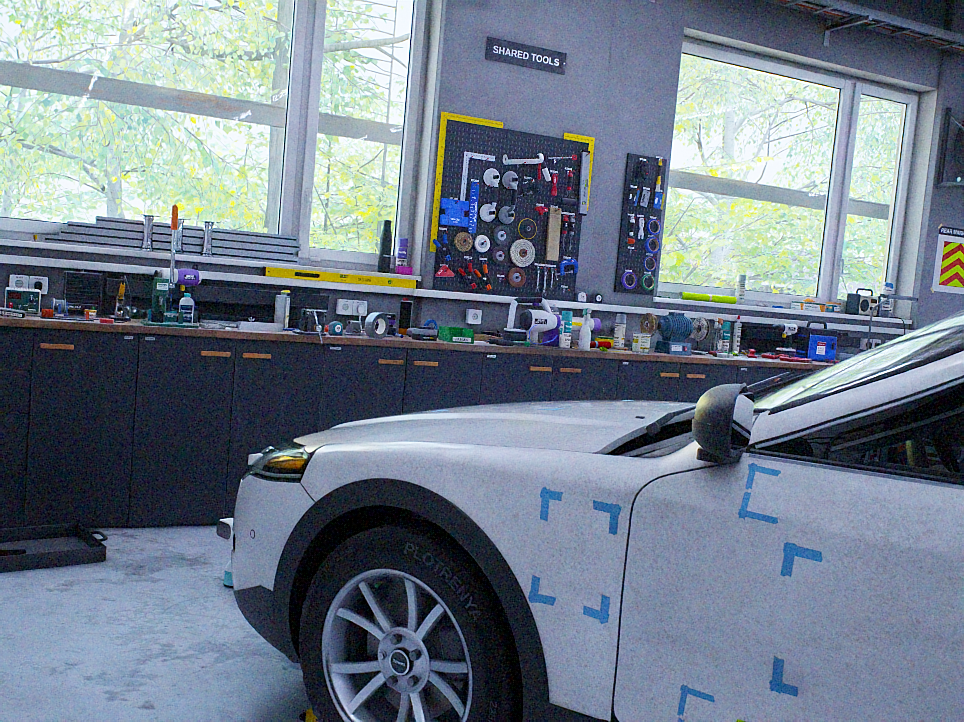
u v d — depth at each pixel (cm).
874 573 170.4
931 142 733.4
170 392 449.1
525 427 250.1
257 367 465.6
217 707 276.2
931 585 165.2
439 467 225.0
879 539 170.0
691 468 192.5
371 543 236.6
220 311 516.1
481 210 566.0
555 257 588.4
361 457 240.0
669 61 623.1
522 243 579.5
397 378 497.8
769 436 187.2
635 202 619.5
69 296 469.4
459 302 570.0
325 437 274.5
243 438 466.3
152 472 449.5
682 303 644.5
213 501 463.3
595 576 201.5
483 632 218.6
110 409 438.4
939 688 164.8
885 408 177.0
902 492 170.8
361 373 489.0
